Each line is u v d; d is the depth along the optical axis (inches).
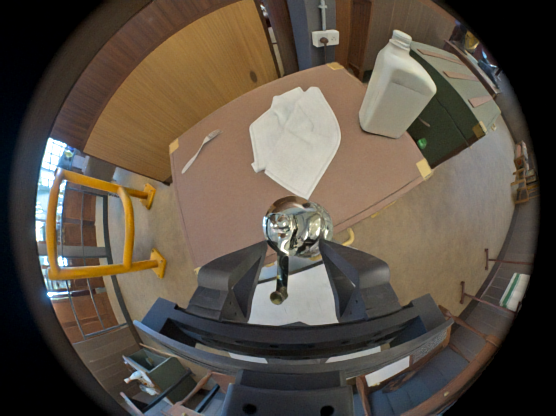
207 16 8.56
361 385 13.92
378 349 9.12
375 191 9.73
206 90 23.09
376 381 14.88
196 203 12.97
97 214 71.33
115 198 60.19
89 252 40.05
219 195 12.49
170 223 43.93
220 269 2.88
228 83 23.81
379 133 9.75
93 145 15.07
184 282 39.74
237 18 10.73
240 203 11.93
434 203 26.53
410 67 3.27
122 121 17.06
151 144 27.40
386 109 7.02
